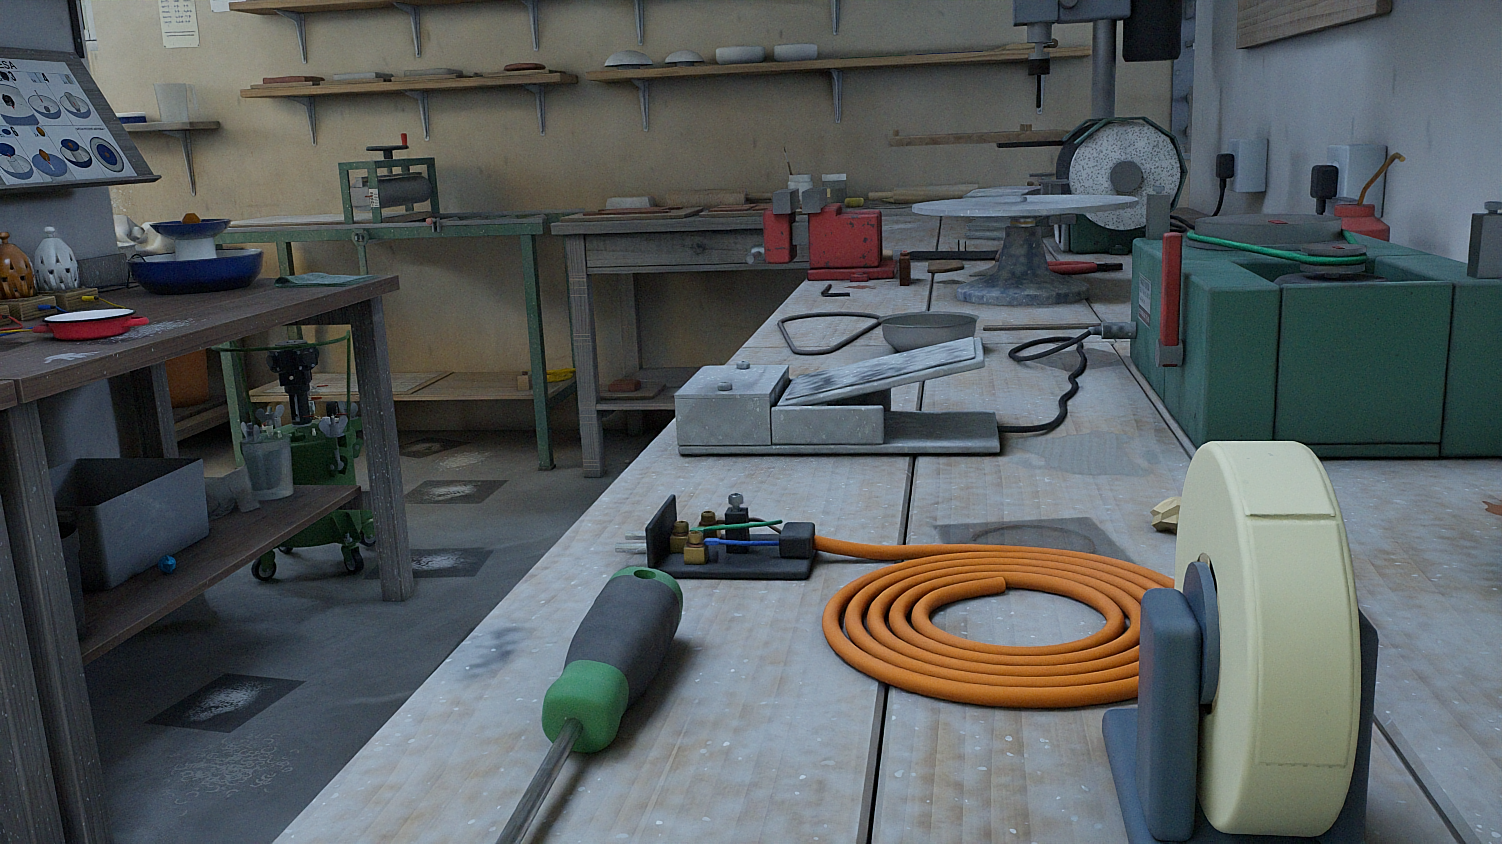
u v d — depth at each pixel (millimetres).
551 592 571
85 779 1983
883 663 464
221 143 4854
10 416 1831
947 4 4348
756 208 3939
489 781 404
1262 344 718
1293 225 880
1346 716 280
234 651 2867
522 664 494
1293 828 303
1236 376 724
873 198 4261
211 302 2614
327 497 2981
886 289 1572
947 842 359
